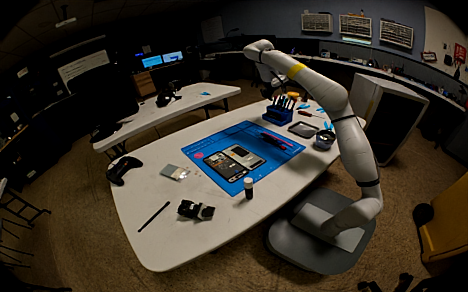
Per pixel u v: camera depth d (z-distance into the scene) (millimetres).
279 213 935
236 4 2047
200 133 708
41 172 1409
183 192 455
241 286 552
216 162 541
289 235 568
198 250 305
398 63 1203
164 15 2503
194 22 3155
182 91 1338
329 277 511
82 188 1188
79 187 1199
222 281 585
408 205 731
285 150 564
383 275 383
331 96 320
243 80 3629
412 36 637
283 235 572
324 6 1220
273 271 617
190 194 447
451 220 266
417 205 634
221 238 331
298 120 733
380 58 1380
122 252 705
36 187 1172
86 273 475
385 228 663
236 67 3626
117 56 2635
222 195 438
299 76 358
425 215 512
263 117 748
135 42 2672
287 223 617
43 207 914
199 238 333
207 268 660
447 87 730
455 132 775
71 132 639
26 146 1053
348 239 484
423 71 943
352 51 1636
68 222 833
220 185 462
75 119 626
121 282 500
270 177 475
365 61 1525
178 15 2727
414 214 629
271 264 657
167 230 351
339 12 1174
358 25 1177
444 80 714
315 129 657
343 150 358
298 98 897
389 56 1236
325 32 1669
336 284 456
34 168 1252
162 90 1080
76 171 1416
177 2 1816
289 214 653
